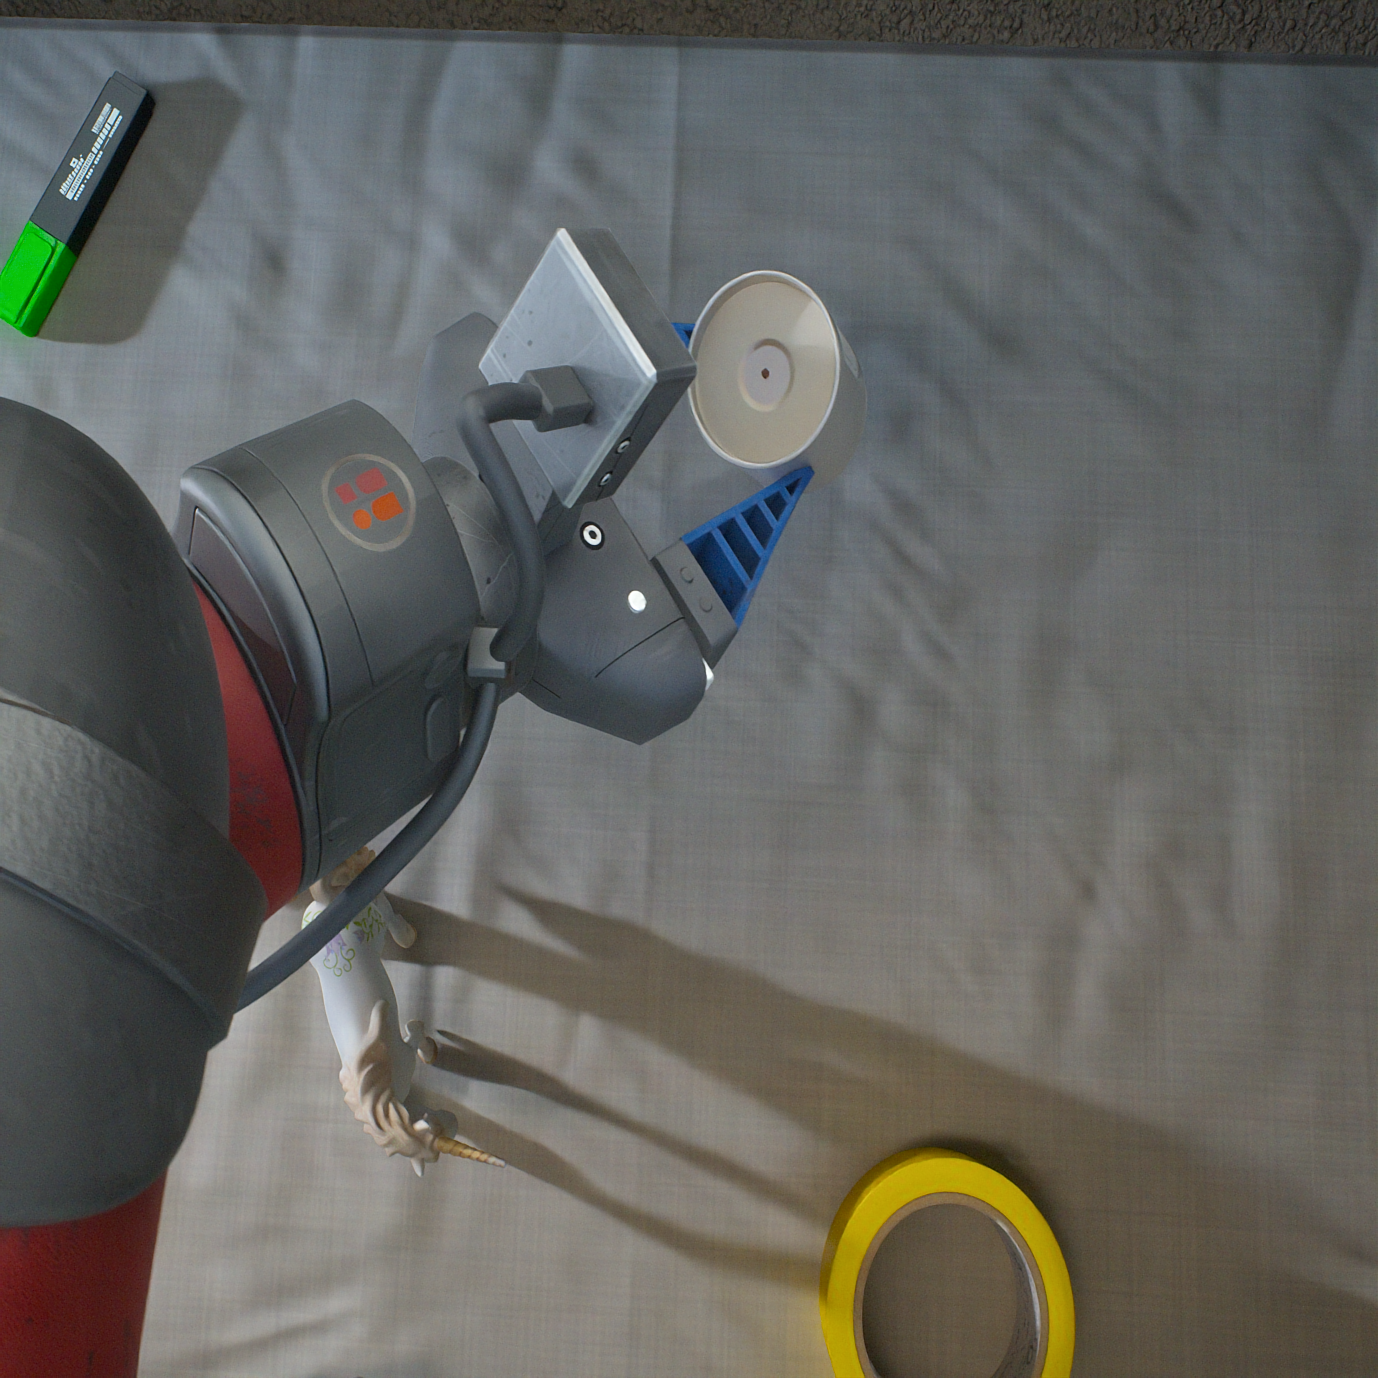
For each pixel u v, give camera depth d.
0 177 0.724
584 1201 0.637
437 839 0.664
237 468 0.320
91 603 0.197
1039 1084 0.638
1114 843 0.654
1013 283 0.697
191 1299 0.636
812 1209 0.633
